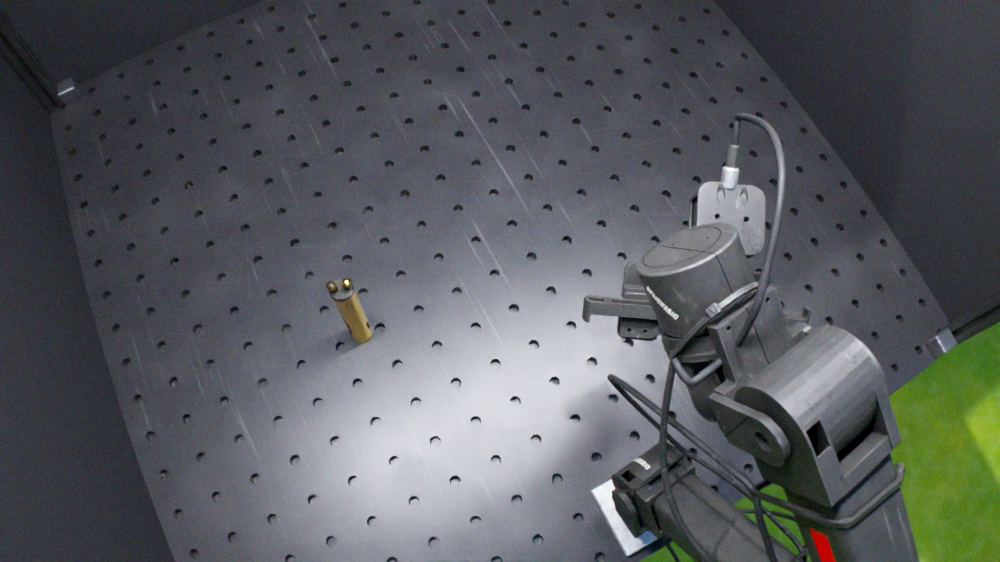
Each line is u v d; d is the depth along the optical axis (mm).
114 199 897
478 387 817
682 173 929
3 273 613
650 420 611
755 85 991
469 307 852
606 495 764
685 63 1000
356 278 862
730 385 366
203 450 779
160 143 930
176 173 912
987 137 676
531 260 890
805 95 959
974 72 654
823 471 312
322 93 963
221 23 1012
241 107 953
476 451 789
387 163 930
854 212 917
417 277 865
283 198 901
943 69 696
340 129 941
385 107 956
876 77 808
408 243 881
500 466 784
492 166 924
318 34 1004
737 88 993
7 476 471
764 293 337
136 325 832
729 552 537
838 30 833
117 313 837
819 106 941
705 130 956
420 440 792
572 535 757
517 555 748
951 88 698
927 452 1625
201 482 766
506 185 914
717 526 565
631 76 987
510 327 844
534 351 834
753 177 931
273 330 835
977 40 630
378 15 1019
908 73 753
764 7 949
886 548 336
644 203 910
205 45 996
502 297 858
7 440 496
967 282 799
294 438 789
